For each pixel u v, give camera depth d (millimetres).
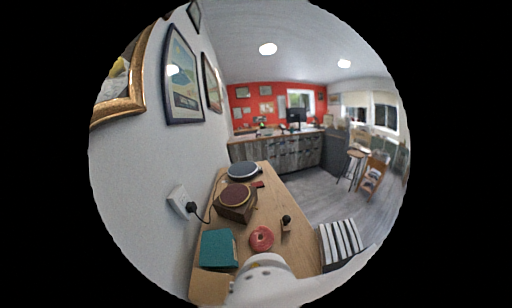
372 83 990
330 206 986
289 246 213
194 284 67
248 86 2992
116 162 79
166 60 183
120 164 89
